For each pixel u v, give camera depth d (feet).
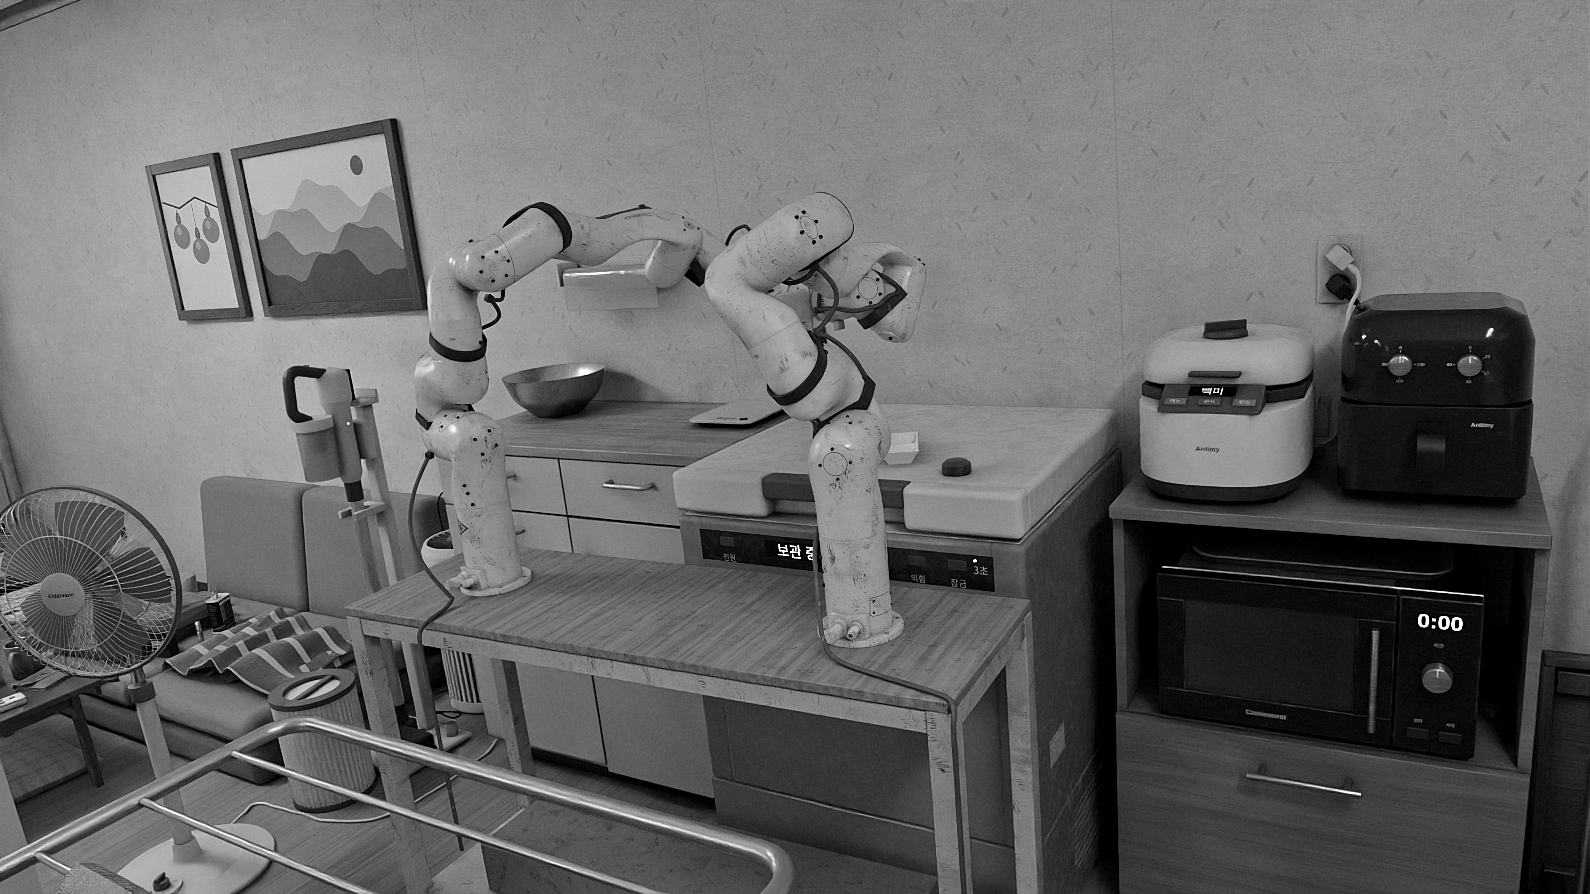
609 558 6.547
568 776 8.736
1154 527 6.574
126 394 13.616
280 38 10.399
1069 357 7.198
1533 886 6.115
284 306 11.295
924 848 6.165
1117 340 7.004
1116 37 6.530
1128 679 6.163
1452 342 5.047
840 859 5.981
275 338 11.660
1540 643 4.991
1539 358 5.826
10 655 9.127
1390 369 5.169
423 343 10.442
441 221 9.893
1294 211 6.273
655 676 5.119
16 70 13.071
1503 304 5.115
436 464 10.802
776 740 6.532
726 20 7.863
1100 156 6.761
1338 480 5.518
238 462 12.659
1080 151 6.816
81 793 9.183
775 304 4.800
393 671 9.255
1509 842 5.219
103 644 6.887
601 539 7.732
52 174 13.226
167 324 12.706
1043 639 5.701
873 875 5.814
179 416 13.084
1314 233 6.249
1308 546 5.915
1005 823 5.840
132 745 10.002
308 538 11.286
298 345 11.479
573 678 8.272
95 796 9.111
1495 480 5.091
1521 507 5.183
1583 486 5.868
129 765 9.614
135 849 8.240
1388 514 5.283
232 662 9.491
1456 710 5.209
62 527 6.901
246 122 10.989
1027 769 5.425
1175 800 6.088
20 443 15.577
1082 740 6.443
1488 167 5.724
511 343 9.828
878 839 6.322
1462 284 5.928
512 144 9.217
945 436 6.573
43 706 8.715
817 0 7.461
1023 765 5.430
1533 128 5.576
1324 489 5.751
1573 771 6.079
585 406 8.959
